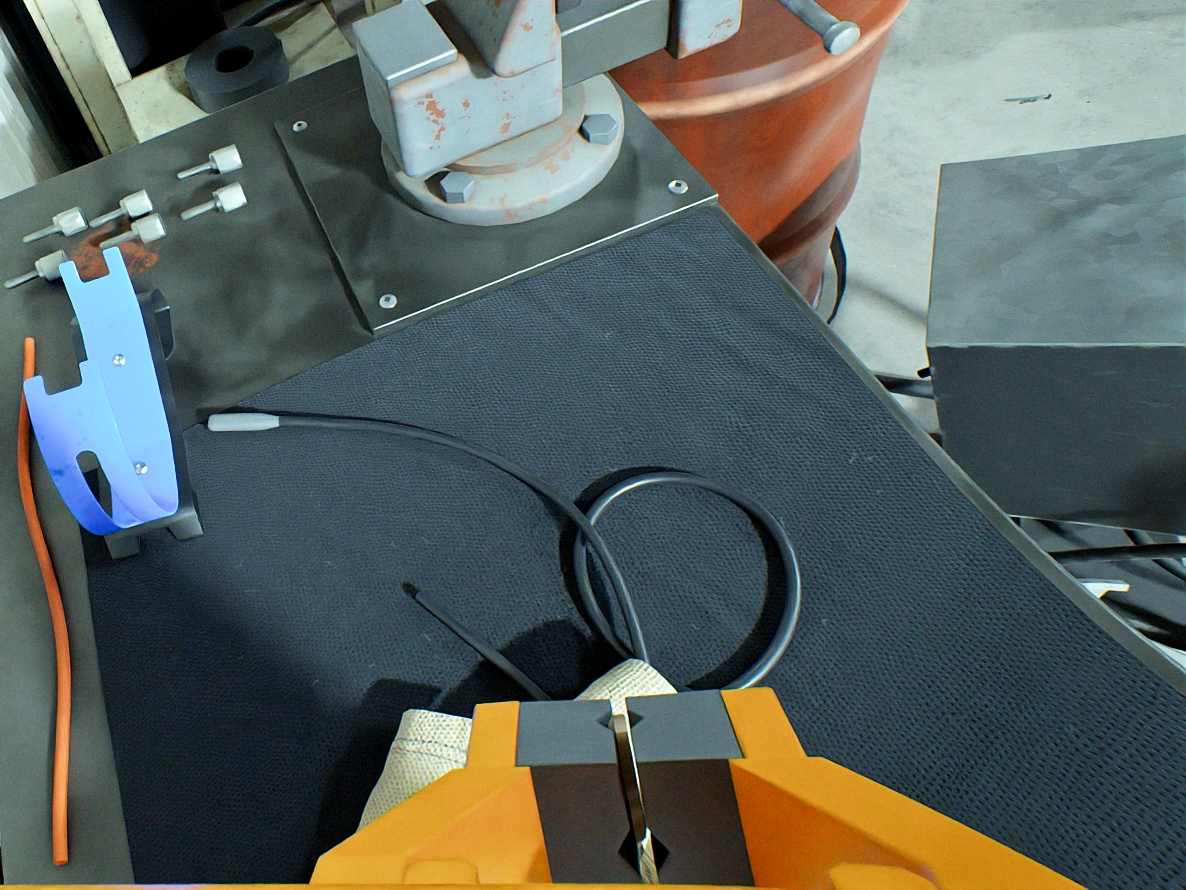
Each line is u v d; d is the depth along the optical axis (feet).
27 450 1.868
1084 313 2.769
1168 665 1.239
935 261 3.067
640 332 1.675
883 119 5.310
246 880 1.335
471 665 1.422
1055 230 2.951
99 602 1.644
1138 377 2.755
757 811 0.292
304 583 1.564
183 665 1.539
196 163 2.254
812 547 1.396
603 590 1.436
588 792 0.315
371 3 4.586
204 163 2.192
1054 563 1.317
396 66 1.712
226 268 2.030
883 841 0.249
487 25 1.663
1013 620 1.285
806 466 1.466
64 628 1.620
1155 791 1.177
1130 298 2.746
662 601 1.405
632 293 1.726
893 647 1.297
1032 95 5.154
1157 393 2.780
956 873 0.236
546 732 0.339
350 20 7.095
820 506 1.426
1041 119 5.055
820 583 1.365
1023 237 2.981
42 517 1.782
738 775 0.297
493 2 1.641
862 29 3.056
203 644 1.551
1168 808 1.169
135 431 1.746
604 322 1.706
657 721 0.332
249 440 1.754
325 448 1.702
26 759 1.521
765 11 2.879
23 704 1.577
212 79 5.902
